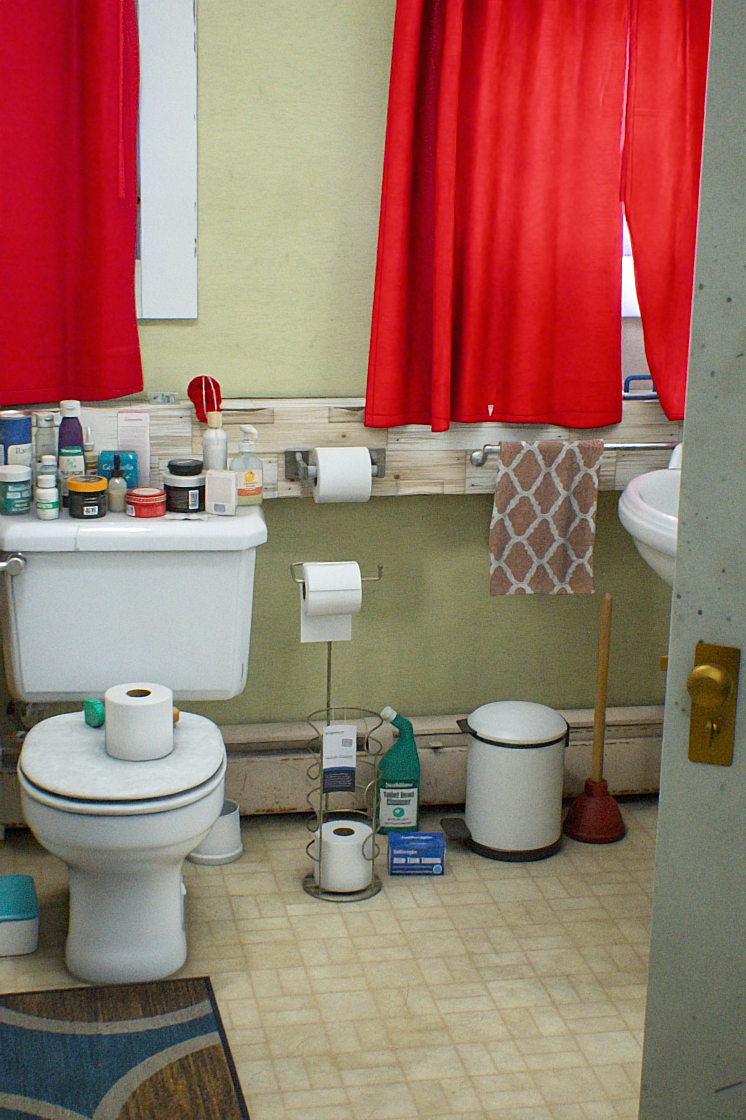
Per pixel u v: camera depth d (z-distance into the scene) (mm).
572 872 3689
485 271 3610
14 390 3484
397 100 3512
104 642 3417
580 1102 2864
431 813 3967
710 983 2390
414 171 3569
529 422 3675
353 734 3597
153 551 3371
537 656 3968
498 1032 3068
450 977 3251
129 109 3433
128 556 3369
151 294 3593
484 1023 3096
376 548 3836
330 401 3690
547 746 3683
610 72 3567
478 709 3776
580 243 3648
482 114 3529
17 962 3272
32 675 3423
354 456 3562
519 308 3628
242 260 3629
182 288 3601
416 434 3684
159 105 3504
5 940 3277
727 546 2245
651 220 3622
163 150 3527
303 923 3444
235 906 3508
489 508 3860
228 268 3628
